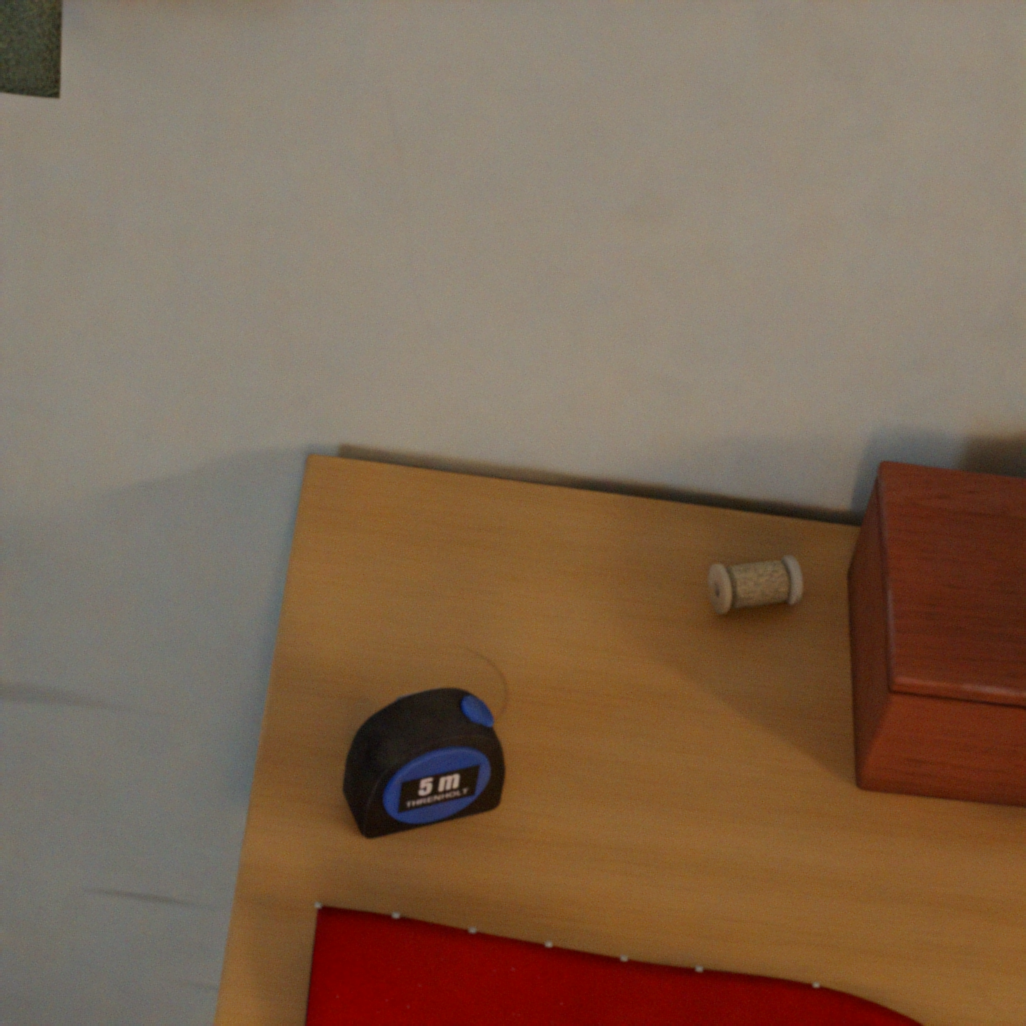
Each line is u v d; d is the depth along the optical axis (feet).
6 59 3.948
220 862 5.865
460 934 4.156
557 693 4.588
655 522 4.887
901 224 4.516
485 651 4.632
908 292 4.619
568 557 4.803
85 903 6.009
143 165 4.533
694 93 4.357
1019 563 4.526
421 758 4.208
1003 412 4.797
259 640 5.350
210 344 4.809
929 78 4.301
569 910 4.285
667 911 4.306
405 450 4.961
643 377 4.798
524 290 4.675
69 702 5.523
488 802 4.372
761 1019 4.159
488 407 4.873
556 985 4.147
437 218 4.576
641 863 4.365
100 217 4.618
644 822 4.423
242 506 5.090
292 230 4.614
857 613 4.698
